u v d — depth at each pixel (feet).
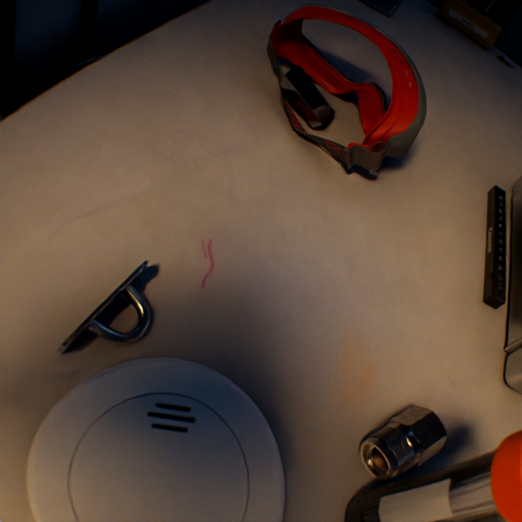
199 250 0.864
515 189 1.339
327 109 1.213
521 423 0.882
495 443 0.834
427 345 0.917
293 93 1.159
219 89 1.174
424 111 1.041
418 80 1.073
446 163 1.336
